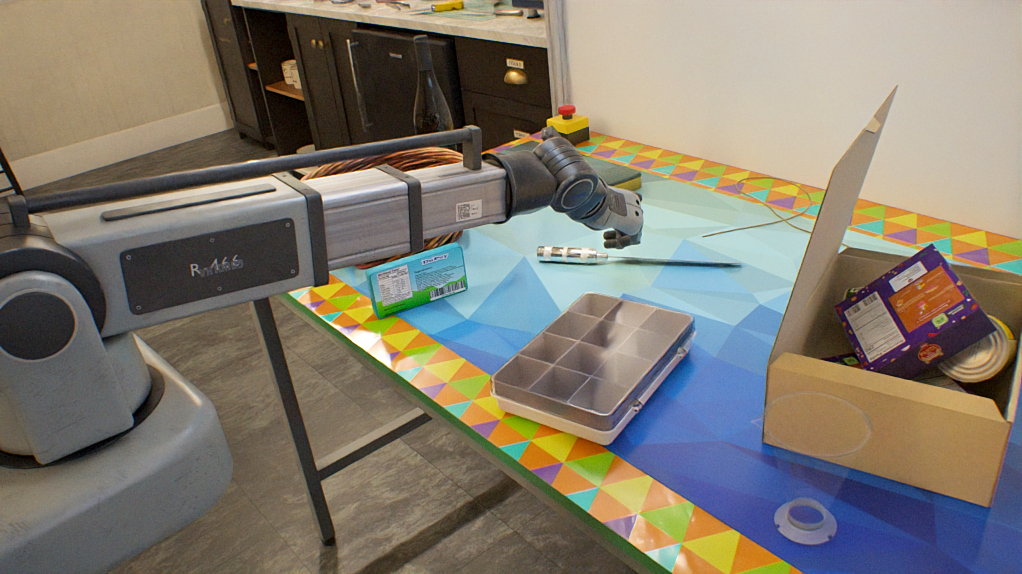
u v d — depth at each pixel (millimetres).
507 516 1880
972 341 813
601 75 1781
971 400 722
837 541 740
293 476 2084
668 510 800
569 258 1281
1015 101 1140
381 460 2105
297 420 1685
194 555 1869
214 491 715
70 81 4479
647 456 872
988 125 1182
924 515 756
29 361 608
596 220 1055
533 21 2353
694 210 1423
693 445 880
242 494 2042
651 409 943
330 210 775
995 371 831
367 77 2923
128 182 689
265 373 2535
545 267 1290
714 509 793
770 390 834
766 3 1395
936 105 1232
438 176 866
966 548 716
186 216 695
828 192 714
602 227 1069
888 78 1276
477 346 1104
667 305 1147
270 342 1584
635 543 767
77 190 667
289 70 3807
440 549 1810
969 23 1149
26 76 4330
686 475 840
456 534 1846
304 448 1719
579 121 1783
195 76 4915
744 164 1567
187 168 4503
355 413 2299
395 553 1813
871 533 744
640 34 1648
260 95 4485
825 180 1439
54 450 643
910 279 886
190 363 2636
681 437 893
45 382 621
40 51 4335
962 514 751
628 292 1191
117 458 661
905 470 787
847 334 907
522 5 2352
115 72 4617
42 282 595
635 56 1681
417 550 1815
